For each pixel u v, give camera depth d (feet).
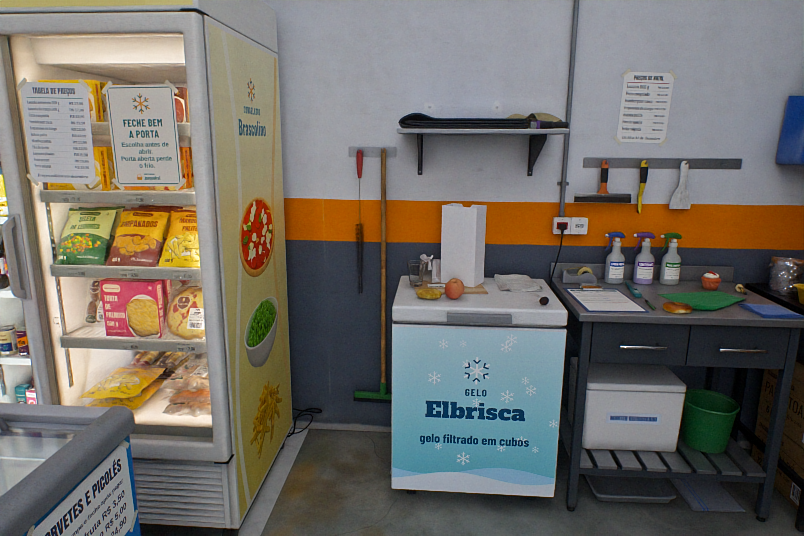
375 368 8.889
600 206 8.054
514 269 8.357
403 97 7.937
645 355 6.649
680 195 7.803
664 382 7.202
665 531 6.831
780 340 6.481
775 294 7.425
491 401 6.882
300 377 9.028
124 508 3.905
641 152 7.845
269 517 7.043
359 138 8.113
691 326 6.529
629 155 7.867
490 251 8.326
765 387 7.946
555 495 7.516
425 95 7.907
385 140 8.089
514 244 8.274
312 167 8.261
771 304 6.961
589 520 7.022
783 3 7.295
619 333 6.615
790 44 7.395
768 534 6.789
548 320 6.585
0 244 7.436
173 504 6.315
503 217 8.199
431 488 7.215
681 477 6.976
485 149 8.005
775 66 7.467
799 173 7.740
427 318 6.698
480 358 6.769
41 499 3.023
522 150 7.968
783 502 7.397
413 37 7.749
